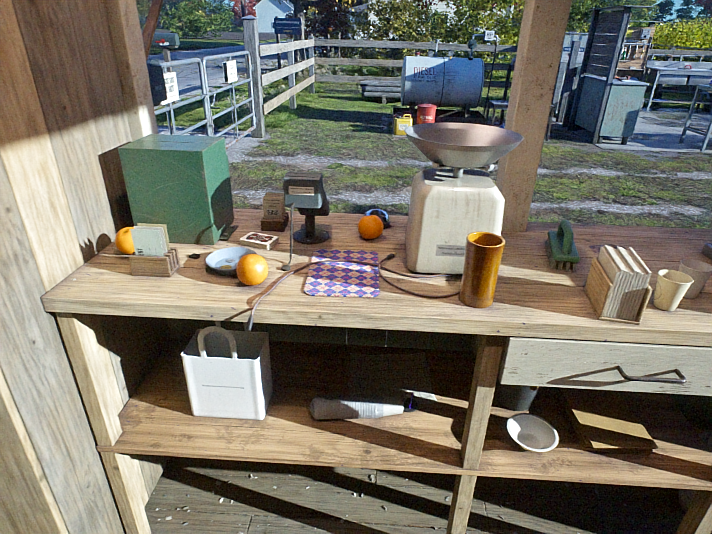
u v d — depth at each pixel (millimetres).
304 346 1605
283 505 1543
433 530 1479
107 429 1179
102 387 1147
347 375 1477
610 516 1539
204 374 1234
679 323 954
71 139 1058
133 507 1328
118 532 1339
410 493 1596
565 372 993
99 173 1168
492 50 10455
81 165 1097
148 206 1192
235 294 1010
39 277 978
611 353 964
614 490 1627
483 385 1049
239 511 1520
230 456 1192
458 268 1094
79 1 1063
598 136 6825
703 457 1224
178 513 1508
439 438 1258
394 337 1644
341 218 1432
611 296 934
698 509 1226
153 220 1210
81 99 1086
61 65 1014
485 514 1533
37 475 1001
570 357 975
